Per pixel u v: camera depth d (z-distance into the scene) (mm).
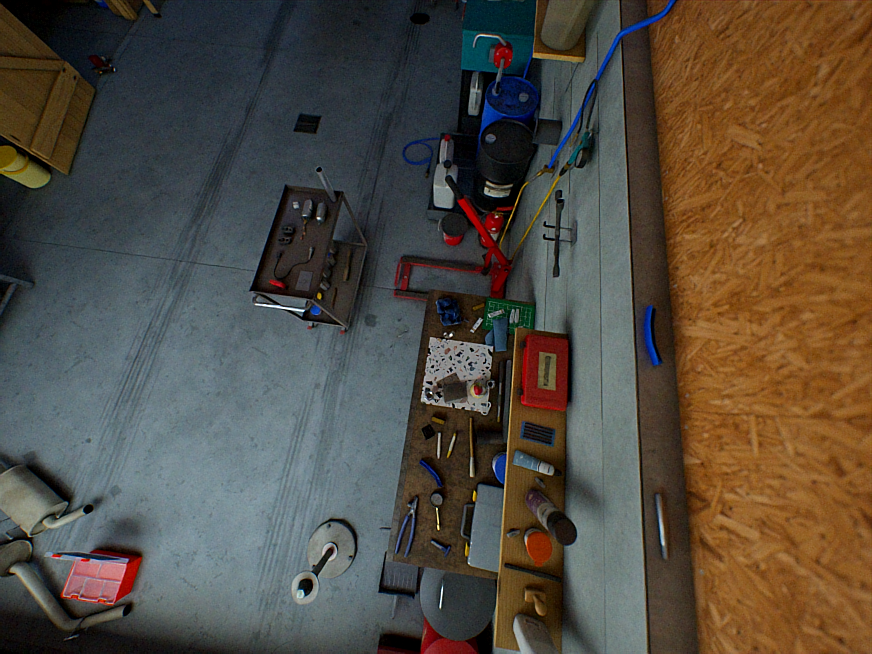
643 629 582
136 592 1945
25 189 2805
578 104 1359
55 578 1966
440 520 1320
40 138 2628
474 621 1427
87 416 2246
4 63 2433
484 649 1682
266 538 2028
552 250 1445
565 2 1448
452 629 1421
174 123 3028
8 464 2156
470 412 1446
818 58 499
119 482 2123
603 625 700
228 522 2054
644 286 771
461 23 3434
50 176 2846
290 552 2005
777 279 516
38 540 2025
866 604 366
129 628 1893
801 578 430
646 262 790
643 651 575
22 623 1900
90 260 2605
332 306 2333
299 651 1860
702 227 690
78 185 2821
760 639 470
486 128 2095
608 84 1072
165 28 3413
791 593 439
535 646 773
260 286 1697
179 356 2371
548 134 1564
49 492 2040
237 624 1898
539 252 1663
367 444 2191
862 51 442
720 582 542
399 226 2697
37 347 2392
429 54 3296
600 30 1215
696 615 578
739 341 567
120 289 2529
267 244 1749
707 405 616
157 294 2517
